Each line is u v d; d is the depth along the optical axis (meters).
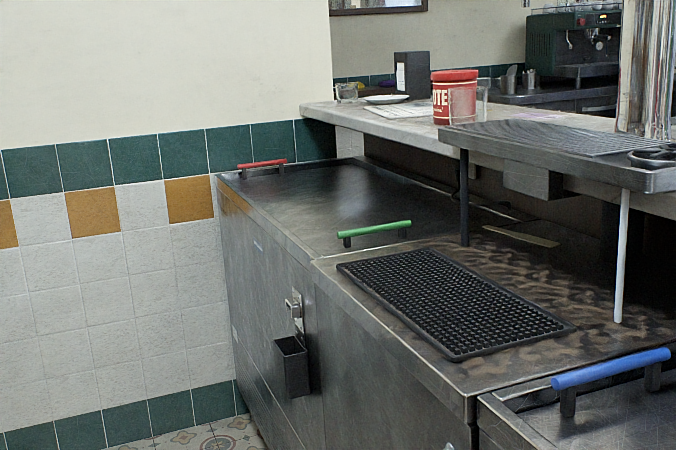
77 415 2.243
